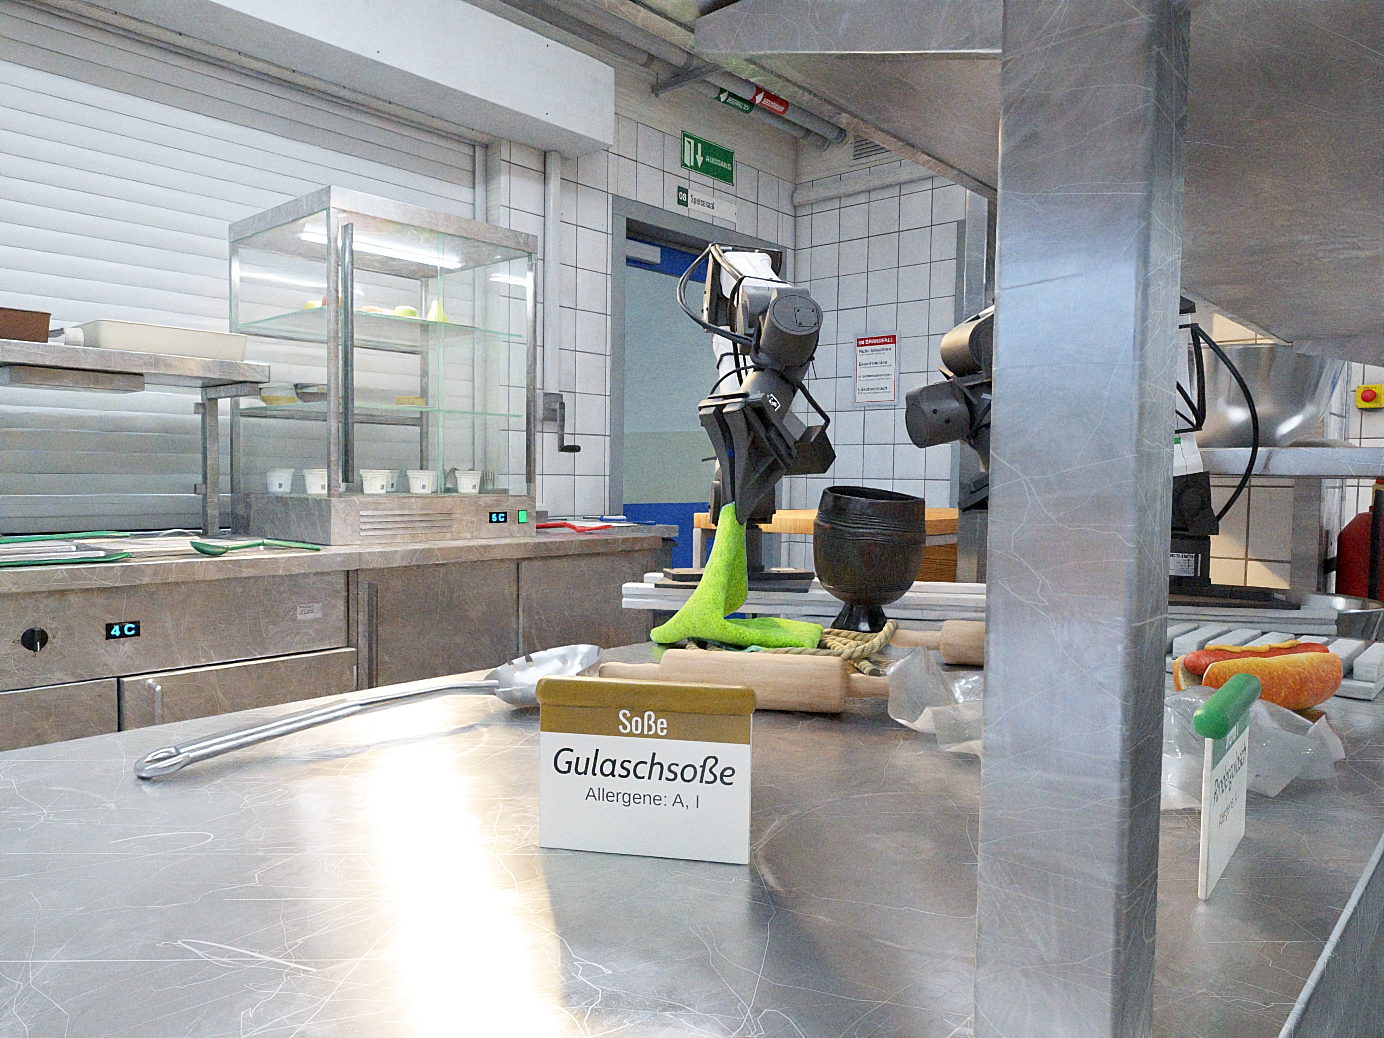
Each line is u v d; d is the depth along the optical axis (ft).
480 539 8.209
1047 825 0.836
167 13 7.879
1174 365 0.832
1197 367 3.817
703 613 3.036
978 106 1.400
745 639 2.973
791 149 14.678
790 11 1.039
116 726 5.837
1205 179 1.724
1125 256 0.780
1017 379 0.843
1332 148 1.555
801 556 14.916
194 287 8.698
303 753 1.970
